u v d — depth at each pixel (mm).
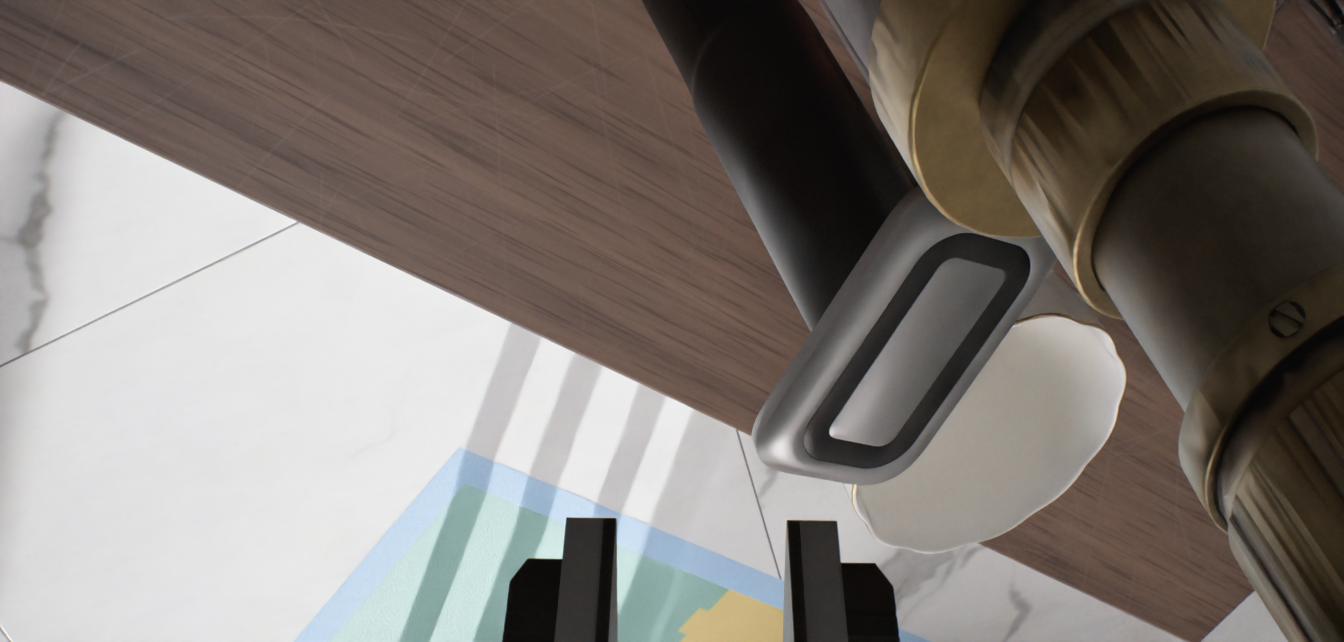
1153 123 273
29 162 1487
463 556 1893
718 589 2052
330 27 586
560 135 639
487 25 604
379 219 634
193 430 1696
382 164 622
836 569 284
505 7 603
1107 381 716
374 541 1850
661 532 1977
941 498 743
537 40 614
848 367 440
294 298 1648
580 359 1800
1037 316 673
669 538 1986
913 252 426
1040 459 741
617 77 633
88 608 1778
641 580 2002
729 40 490
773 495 2002
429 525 1852
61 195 1514
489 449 1829
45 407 1629
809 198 459
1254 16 308
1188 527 889
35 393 1617
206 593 1817
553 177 648
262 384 1692
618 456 1892
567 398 1823
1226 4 304
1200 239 266
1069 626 2320
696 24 504
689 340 713
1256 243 262
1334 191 270
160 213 1554
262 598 1845
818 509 2039
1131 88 277
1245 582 931
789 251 462
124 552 1753
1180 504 876
